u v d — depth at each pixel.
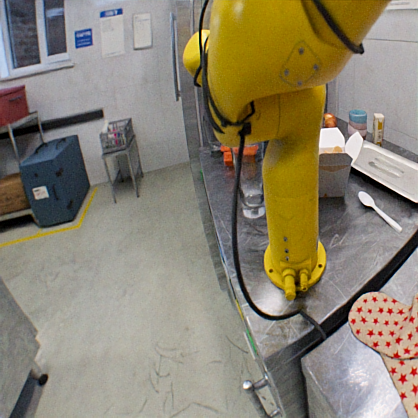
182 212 1.695
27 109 1.001
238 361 0.769
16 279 0.537
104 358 0.521
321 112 0.304
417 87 0.784
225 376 0.688
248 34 0.149
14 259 0.616
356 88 1.066
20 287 0.521
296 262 0.331
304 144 0.296
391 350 0.226
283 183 0.298
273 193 0.307
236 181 0.209
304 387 0.323
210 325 0.905
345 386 0.194
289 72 0.181
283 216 0.311
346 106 1.144
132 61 1.866
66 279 0.736
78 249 0.967
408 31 0.784
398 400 0.170
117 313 0.746
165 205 1.729
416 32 0.756
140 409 0.429
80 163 1.477
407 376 0.192
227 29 0.147
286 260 0.327
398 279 0.341
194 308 0.968
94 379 0.427
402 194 0.534
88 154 1.611
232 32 0.146
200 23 0.300
